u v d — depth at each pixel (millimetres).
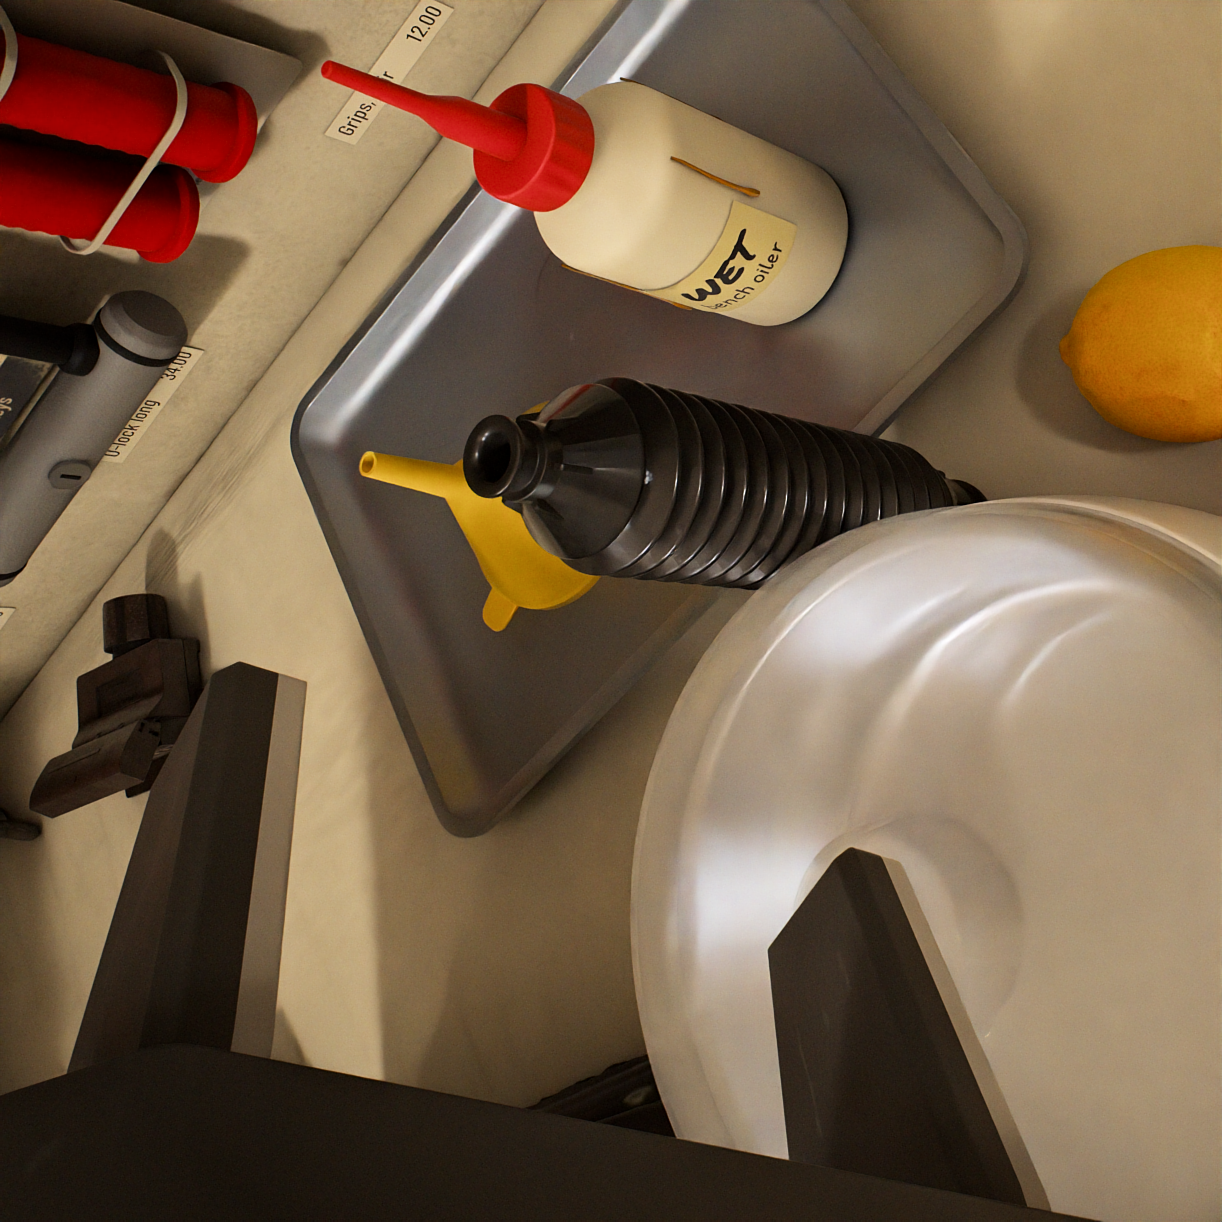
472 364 627
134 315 610
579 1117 508
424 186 672
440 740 585
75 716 761
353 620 649
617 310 584
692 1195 113
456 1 627
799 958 188
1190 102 463
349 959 615
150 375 621
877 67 507
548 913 558
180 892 128
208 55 572
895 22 535
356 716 638
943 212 504
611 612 559
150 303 622
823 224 511
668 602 544
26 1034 738
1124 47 480
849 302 520
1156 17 475
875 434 484
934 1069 160
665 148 453
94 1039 131
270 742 149
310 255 685
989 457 483
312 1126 101
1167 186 463
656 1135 115
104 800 734
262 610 687
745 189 476
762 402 535
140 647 694
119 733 668
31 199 533
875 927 179
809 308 525
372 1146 102
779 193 493
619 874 541
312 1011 622
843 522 402
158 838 145
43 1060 726
